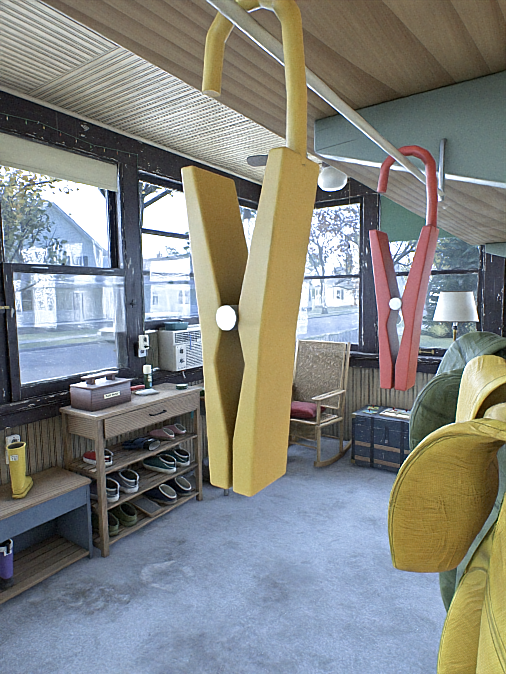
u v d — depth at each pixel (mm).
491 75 244
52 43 1943
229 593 2192
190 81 249
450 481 466
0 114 2329
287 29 87
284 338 99
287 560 2457
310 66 235
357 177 460
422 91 266
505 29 204
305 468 3752
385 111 278
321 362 4135
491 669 402
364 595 2163
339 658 1791
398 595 2159
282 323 97
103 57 2063
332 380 4463
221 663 1775
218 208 102
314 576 2314
